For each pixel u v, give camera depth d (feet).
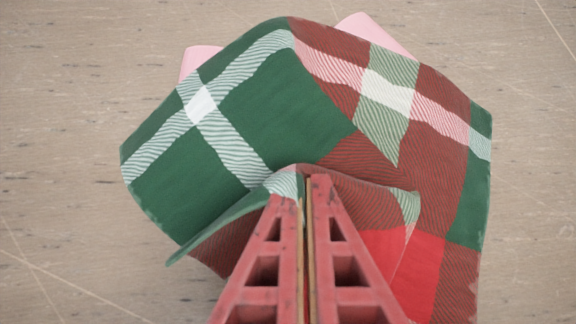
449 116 0.440
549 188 0.482
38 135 0.456
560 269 0.458
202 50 0.437
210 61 0.414
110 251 0.429
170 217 0.392
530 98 0.512
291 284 0.224
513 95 0.512
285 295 0.218
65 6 0.501
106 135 0.462
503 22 0.539
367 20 0.460
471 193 0.450
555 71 0.525
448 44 0.525
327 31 0.428
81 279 0.420
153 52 0.493
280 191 0.293
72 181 0.446
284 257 0.241
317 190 0.296
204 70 0.410
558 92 0.517
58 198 0.440
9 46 0.482
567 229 0.471
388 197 0.354
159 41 0.497
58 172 0.447
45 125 0.460
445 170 0.431
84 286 0.419
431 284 0.427
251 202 0.292
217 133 0.380
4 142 0.452
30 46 0.484
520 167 0.487
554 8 0.551
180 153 0.384
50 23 0.493
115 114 0.469
